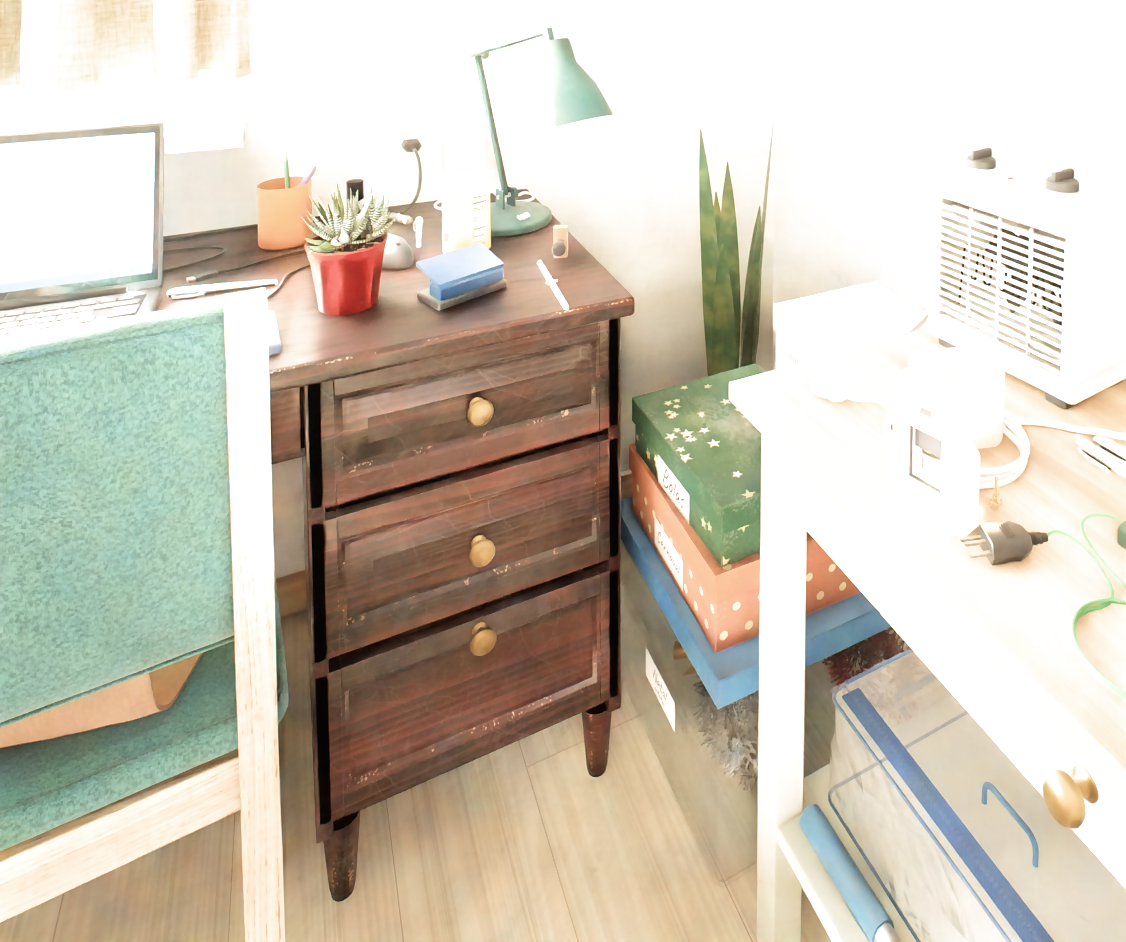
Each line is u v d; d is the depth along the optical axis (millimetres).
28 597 723
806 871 968
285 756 1296
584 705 1232
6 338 1014
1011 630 657
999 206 1022
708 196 1676
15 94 1380
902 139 1604
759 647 1036
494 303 1171
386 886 1119
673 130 1893
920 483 782
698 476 1183
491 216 1465
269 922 846
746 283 1818
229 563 807
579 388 1201
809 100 1885
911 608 783
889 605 812
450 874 1134
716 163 1951
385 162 1608
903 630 794
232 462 787
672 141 1894
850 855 986
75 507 725
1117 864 591
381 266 1168
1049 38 1291
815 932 1071
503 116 1710
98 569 745
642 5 1838
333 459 1047
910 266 1593
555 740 1325
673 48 1880
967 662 719
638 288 1877
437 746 1137
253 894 840
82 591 742
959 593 694
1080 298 942
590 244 1817
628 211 1854
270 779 850
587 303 1173
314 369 1002
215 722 841
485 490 1141
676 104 1893
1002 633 654
